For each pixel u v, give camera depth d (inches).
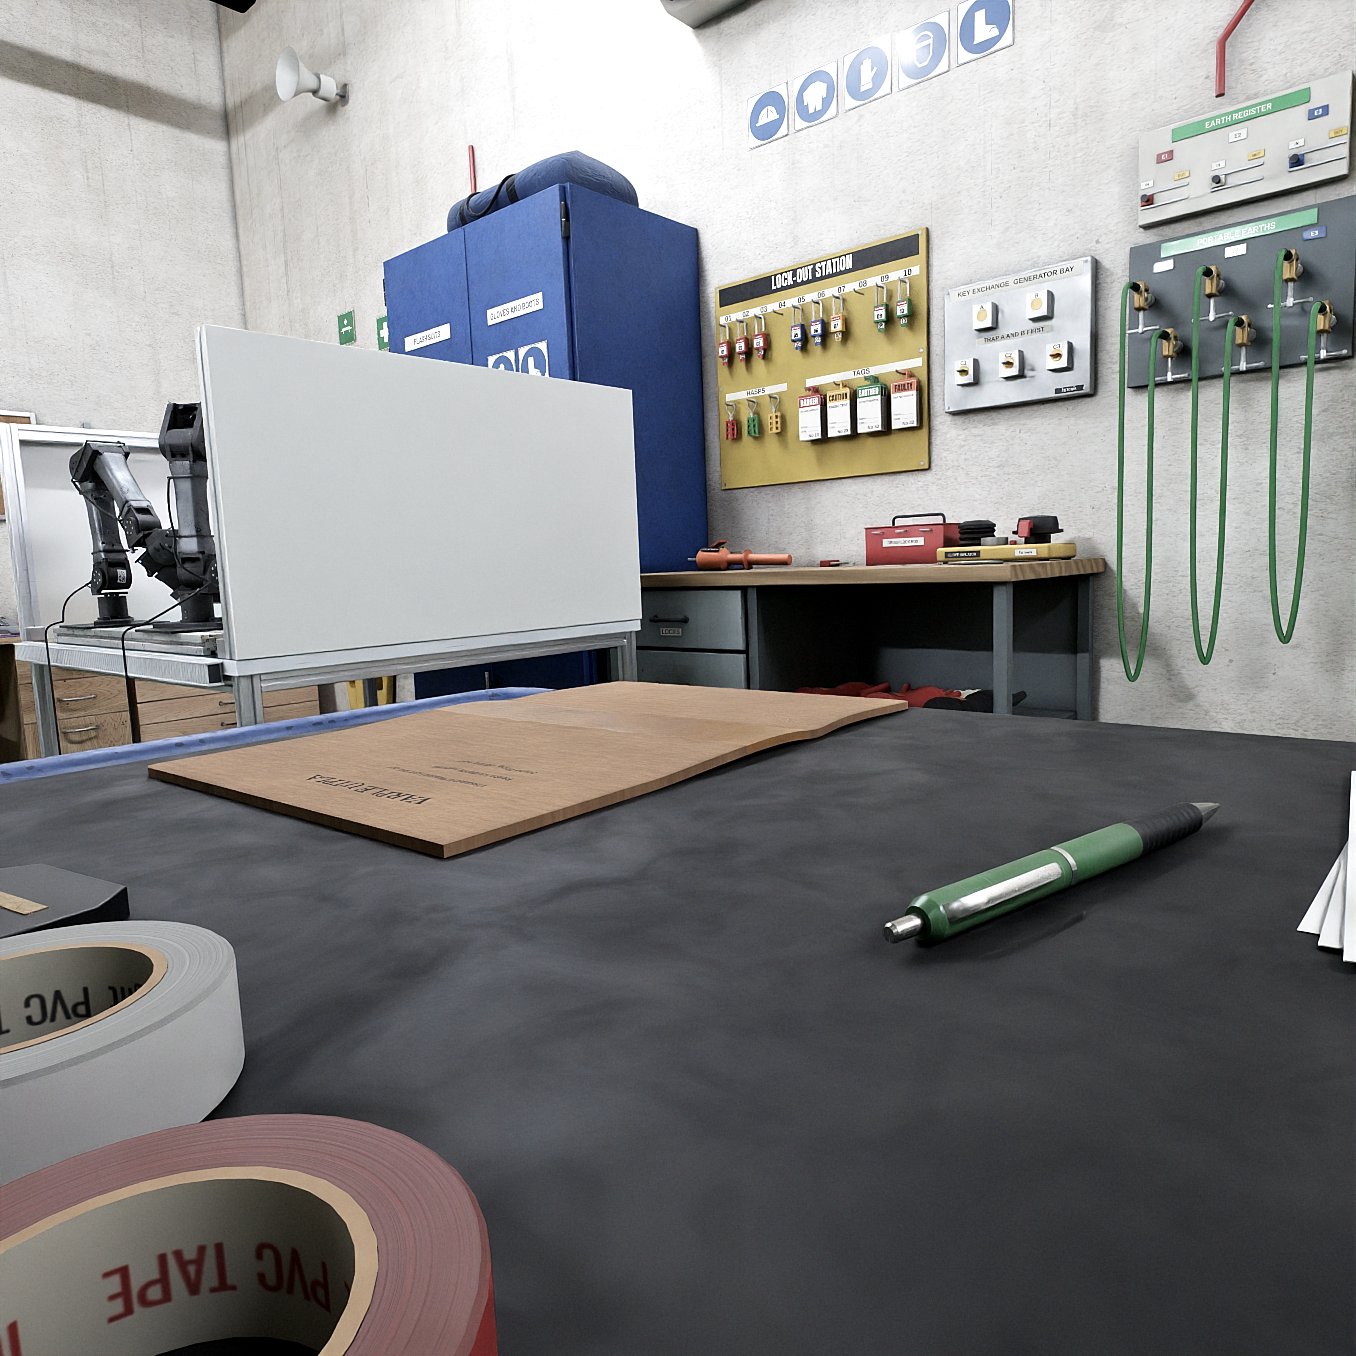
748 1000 6.88
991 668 99.41
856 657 108.62
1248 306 80.99
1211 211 82.67
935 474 102.54
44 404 176.91
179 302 193.58
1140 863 9.50
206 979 5.84
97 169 181.48
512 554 82.59
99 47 180.73
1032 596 95.65
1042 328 91.97
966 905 7.67
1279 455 81.40
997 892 7.91
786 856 10.16
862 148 103.83
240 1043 6.14
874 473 106.83
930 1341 3.85
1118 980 6.97
